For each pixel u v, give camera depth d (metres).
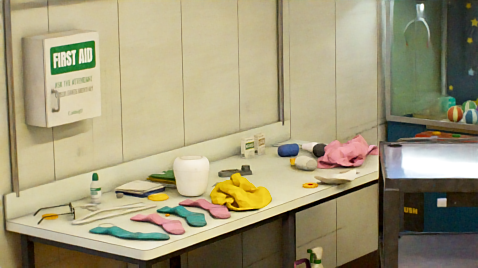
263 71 6.466
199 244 5.085
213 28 6.131
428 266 5.155
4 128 5.172
